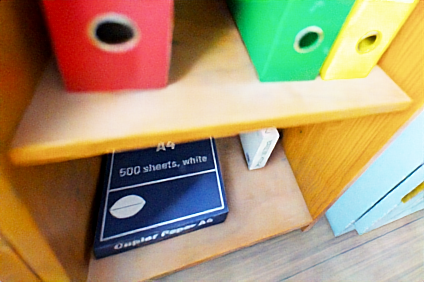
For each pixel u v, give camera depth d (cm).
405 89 34.0
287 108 25.4
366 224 49.8
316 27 24.8
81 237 33.8
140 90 22.2
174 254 42.3
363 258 55.9
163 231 40.9
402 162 42.7
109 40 26.3
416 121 40.6
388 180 45.2
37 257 23.3
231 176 55.7
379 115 37.8
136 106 20.8
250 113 23.6
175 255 42.2
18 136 16.5
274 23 24.3
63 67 18.5
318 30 25.0
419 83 32.2
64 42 17.3
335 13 24.5
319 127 51.3
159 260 41.2
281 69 27.1
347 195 54.5
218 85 25.4
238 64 29.0
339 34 28.4
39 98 19.0
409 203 46.8
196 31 32.2
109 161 46.5
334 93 29.6
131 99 21.2
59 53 17.7
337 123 46.4
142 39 19.2
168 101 22.1
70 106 19.2
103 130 18.4
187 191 46.1
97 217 43.5
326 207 49.4
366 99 30.4
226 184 54.0
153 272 39.8
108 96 20.8
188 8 36.4
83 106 19.5
